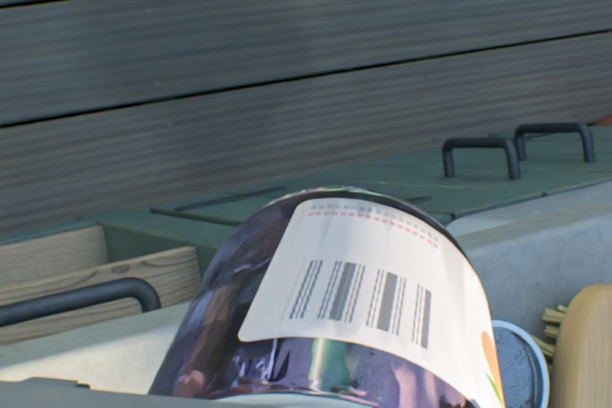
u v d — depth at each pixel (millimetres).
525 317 543
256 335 166
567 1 1680
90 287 559
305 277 181
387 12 1538
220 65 1430
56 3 1333
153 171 1396
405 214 209
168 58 1398
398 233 200
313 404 143
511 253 538
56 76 1335
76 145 1351
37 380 159
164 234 1059
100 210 1368
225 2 1430
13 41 1310
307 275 182
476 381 173
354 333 165
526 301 543
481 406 168
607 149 1155
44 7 1325
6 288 911
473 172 1133
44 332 920
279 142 1473
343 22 1508
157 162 1398
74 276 929
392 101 1548
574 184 936
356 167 1373
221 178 1438
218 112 1432
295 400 143
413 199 975
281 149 1474
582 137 1065
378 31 1533
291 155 1481
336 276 181
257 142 1458
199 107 1420
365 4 1522
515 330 491
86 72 1352
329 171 1375
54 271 1223
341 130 1514
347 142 1518
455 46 1591
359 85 1523
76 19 1343
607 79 1722
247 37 1445
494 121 1627
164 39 1395
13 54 1311
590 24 1702
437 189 1035
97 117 1361
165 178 1404
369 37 1527
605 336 506
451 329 180
